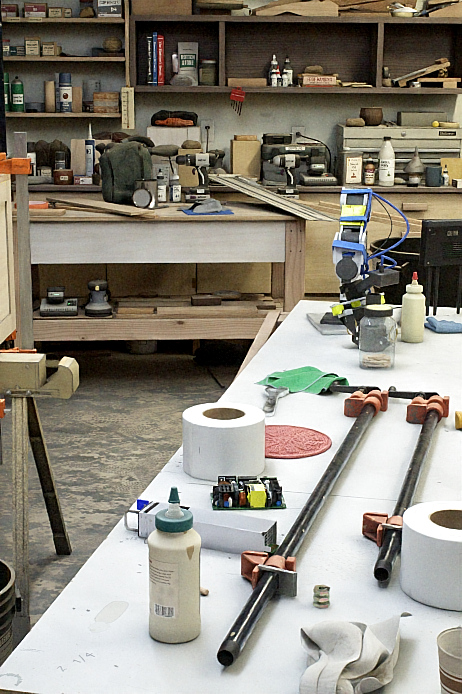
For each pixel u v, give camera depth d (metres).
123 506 3.934
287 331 3.267
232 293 5.444
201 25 6.030
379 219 5.261
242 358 5.778
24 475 3.033
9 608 2.506
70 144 6.163
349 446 2.186
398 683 1.407
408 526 1.622
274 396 2.586
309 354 3.009
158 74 5.869
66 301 5.175
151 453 4.472
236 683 1.405
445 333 3.258
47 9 5.852
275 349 3.059
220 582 1.678
